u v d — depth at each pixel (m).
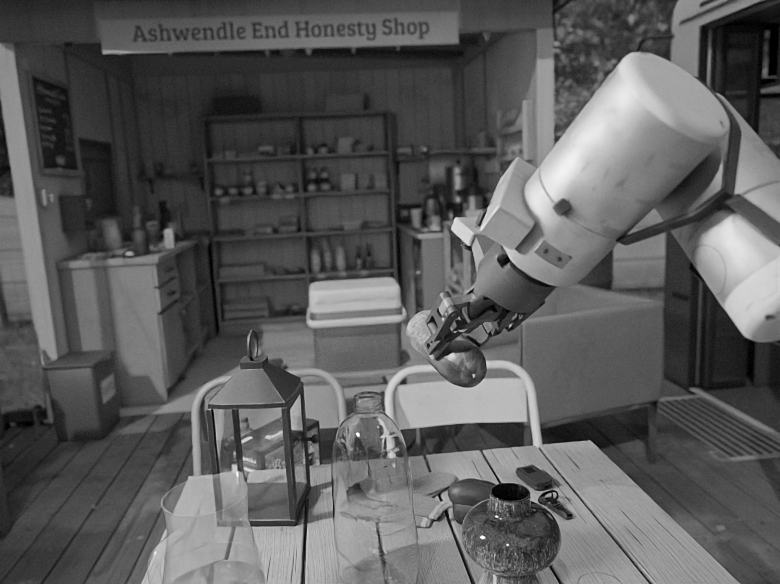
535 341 2.464
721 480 2.620
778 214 0.483
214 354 4.991
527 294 0.614
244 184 5.407
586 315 2.536
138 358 3.821
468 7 3.514
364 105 5.686
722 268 0.504
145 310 3.778
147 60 5.450
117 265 3.709
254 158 5.364
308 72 5.590
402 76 5.677
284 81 5.582
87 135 4.313
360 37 3.469
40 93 3.585
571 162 0.520
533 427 1.667
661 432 3.121
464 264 3.797
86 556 2.295
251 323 5.616
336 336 2.571
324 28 3.443
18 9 3.288
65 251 3.819
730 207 0.494
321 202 5.786
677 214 0.542
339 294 2.543
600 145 0.496
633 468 2.763
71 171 3.876
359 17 3.452
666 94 0.462
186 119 5.552
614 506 1.039
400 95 5.703
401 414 1.707
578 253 0.555
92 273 3.711
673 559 0.891
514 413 1.724
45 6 3.298
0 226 7.889
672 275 3.796
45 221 3.570
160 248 4.265
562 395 2.544
